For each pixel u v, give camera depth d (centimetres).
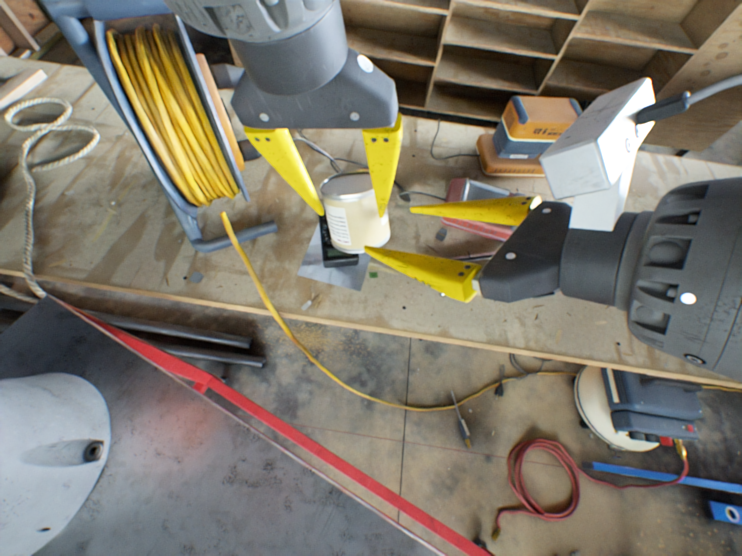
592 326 58.5
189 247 60.8
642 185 77.6
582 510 124.1
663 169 80.9
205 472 44.8
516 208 27.3
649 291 15.8
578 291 20.0
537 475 128.8
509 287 20.6
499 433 135.3
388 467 126.6
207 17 12.1
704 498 128.9
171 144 41.6
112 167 69.0
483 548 107.9
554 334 57.3
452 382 144.1
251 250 61.4
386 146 22.7
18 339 51.6
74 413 42.9
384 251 29.7
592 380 131.4
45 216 61.9
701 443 138.8
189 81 40.8
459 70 205.4
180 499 43.1
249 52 15.3
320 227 61.8
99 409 46.2
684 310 14.6
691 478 126.9
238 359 137.9
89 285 57.3
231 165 45.4
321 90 18.6
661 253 15.3
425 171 74.8
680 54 179.6
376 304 57.8
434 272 23.9
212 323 149.6
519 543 117.8
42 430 38.4
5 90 75.7
